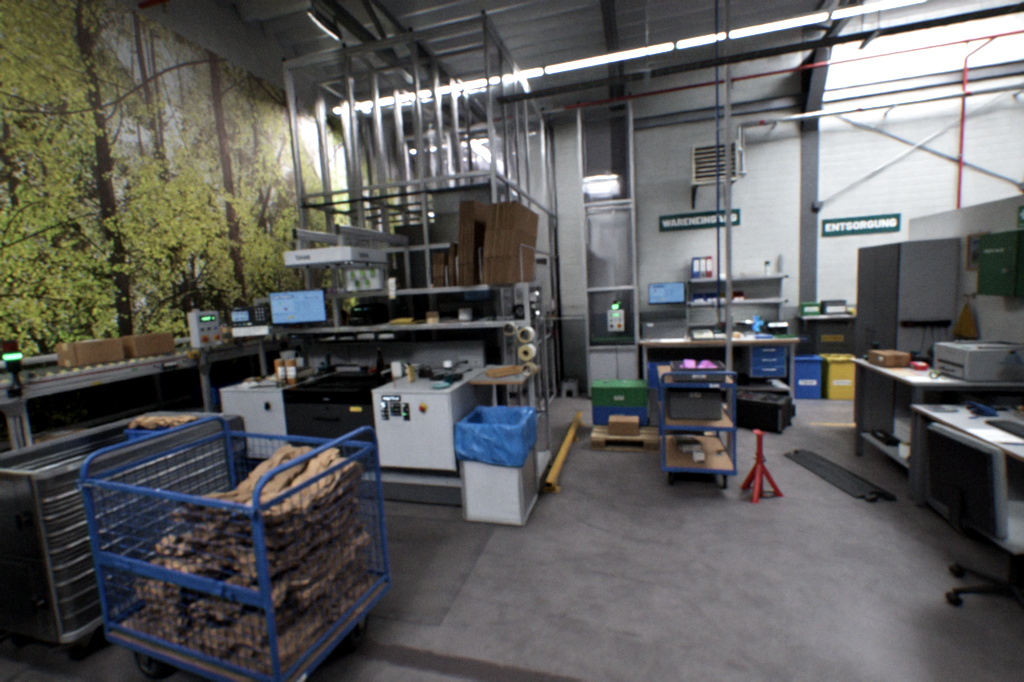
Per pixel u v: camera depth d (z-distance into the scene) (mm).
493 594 2642
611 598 2552
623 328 6578
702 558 2865
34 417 3422
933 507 3225
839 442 4636
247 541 1843
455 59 6537
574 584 2688
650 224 6877
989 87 5610
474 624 2414
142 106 4229
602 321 7245
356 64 6607
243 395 3959
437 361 4431
